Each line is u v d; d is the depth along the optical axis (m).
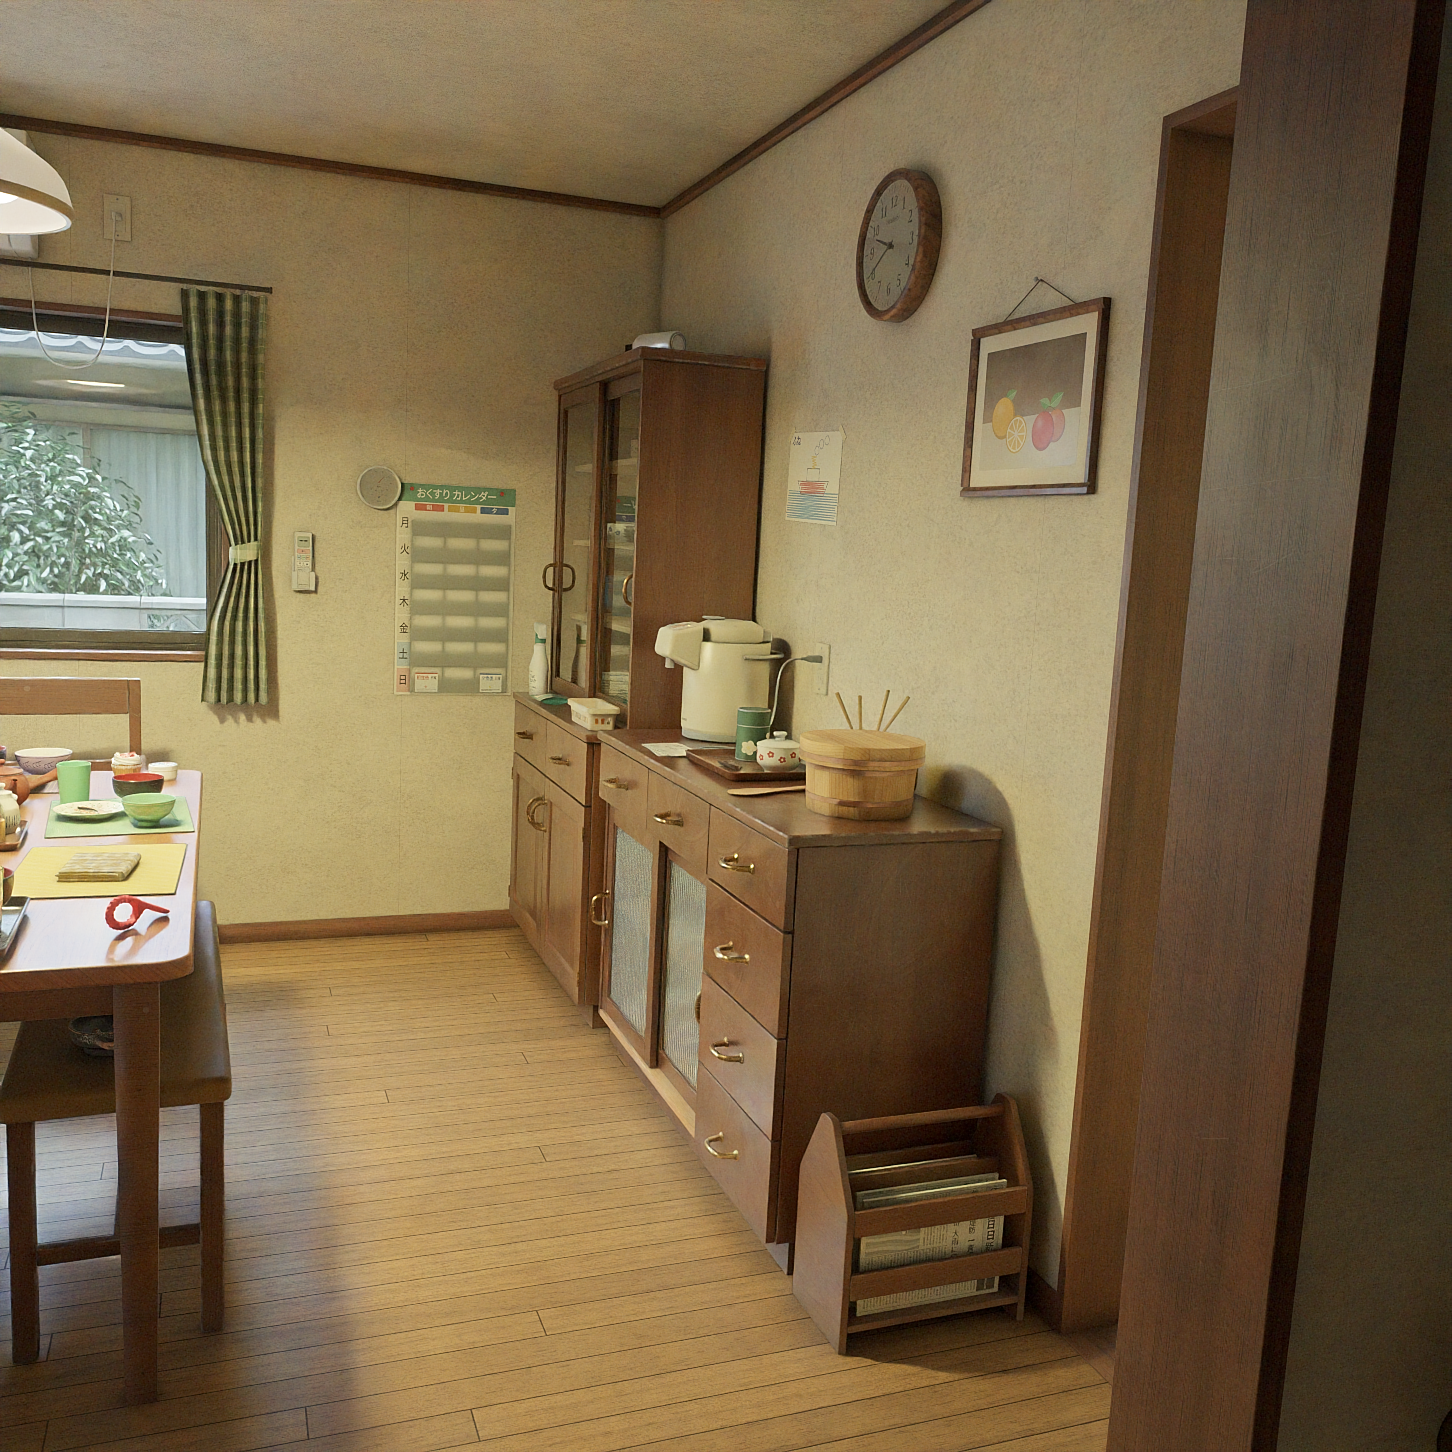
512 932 4.372
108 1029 2.208
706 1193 2.687
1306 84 0.794
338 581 4.073
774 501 3.422
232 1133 2.845
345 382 3.995
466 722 4.276
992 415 2.443
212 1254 2.131
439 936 4.291
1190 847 0.891
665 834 2.881
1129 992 2.197
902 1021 2.392
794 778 2.771
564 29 2.778
